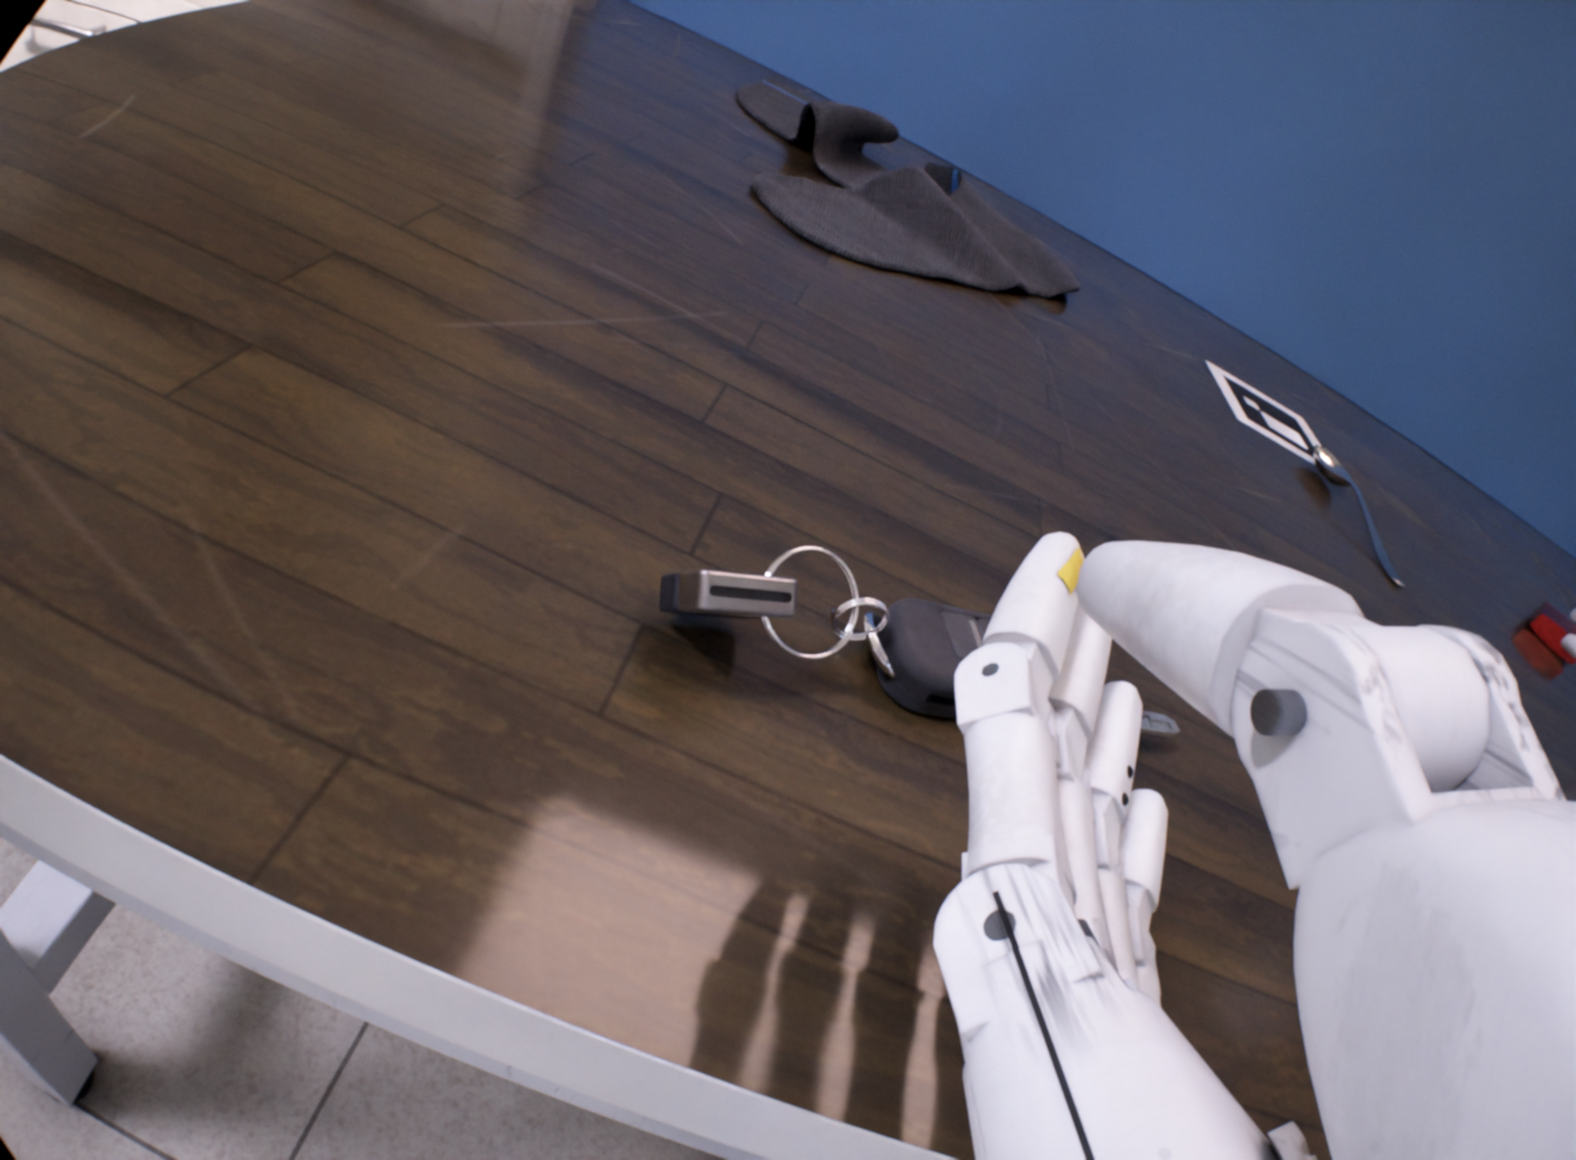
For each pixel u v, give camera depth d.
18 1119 0.514
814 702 0.203
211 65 0.304
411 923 0.131
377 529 0.183
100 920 0.512
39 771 0.119
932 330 0.410
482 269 0.276
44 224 0.201
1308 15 0.592
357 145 0.302
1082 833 0.126
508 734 0.162
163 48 0.299
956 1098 0.148
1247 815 0.245
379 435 0.203
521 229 0.307
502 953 0.134
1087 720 0.146
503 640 0.177
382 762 0.147
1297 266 0.714
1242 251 0.716
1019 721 0.118
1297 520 0.453
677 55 0.601
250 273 0.224
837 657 0.217
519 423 0.228
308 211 0.258
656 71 0.544
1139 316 0.618
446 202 0.298
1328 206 0.677
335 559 0.172
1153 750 0.247
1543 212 0.634
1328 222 0.685
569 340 0.268
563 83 0.449
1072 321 0.528
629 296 0.305
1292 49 0.610
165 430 0.175
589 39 0.538
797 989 0.151
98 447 0.164
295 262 0.236
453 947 0.131
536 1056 0.144
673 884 0.155
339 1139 0.630
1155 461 0.416
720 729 0.185
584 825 0.156
